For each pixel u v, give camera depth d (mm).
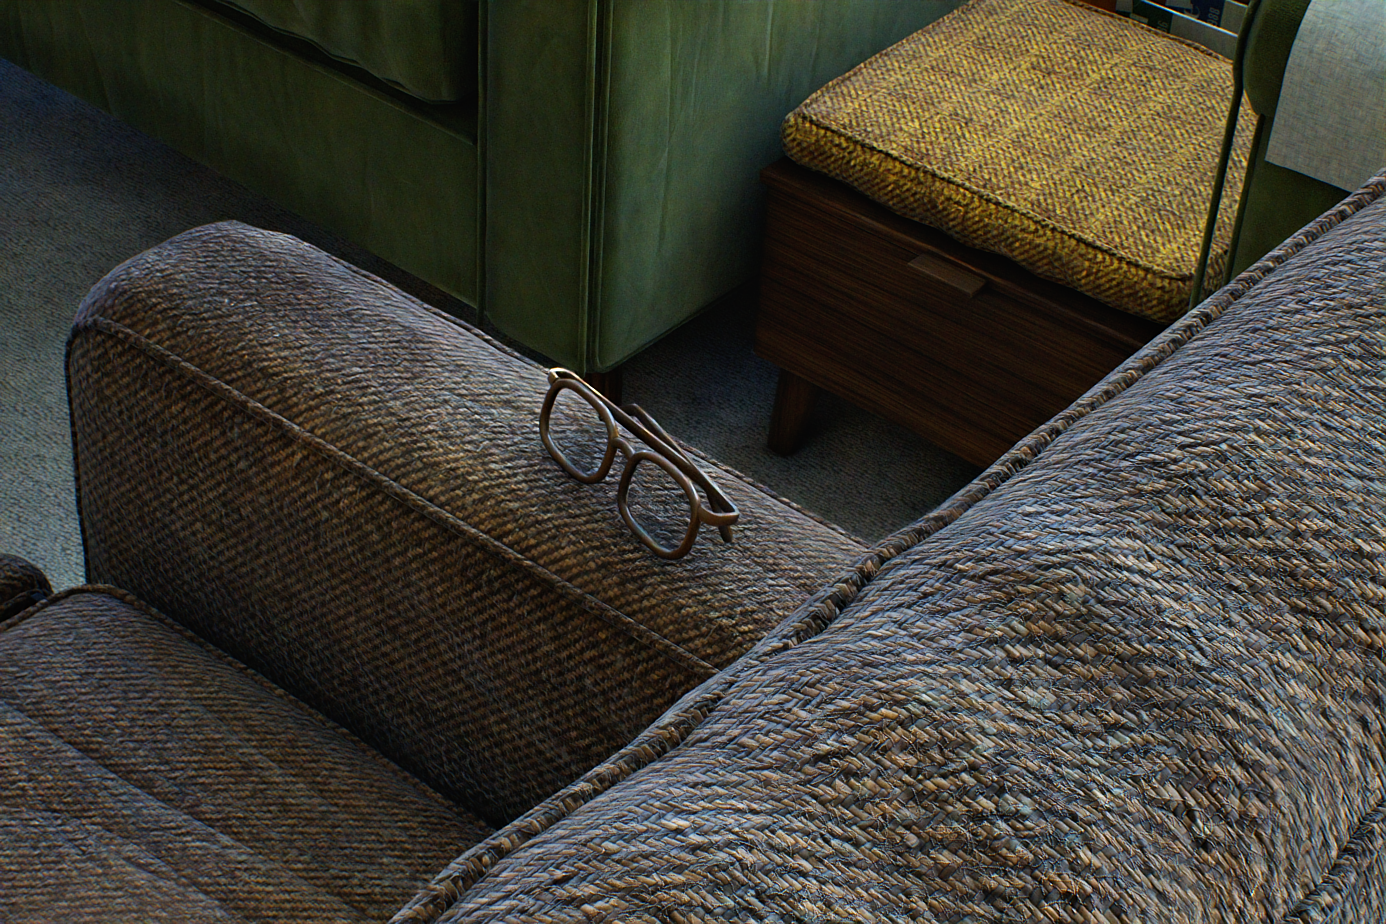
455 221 2155
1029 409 2055
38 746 1289
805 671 513
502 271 2122
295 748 1299
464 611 1255
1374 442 590
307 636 1347
